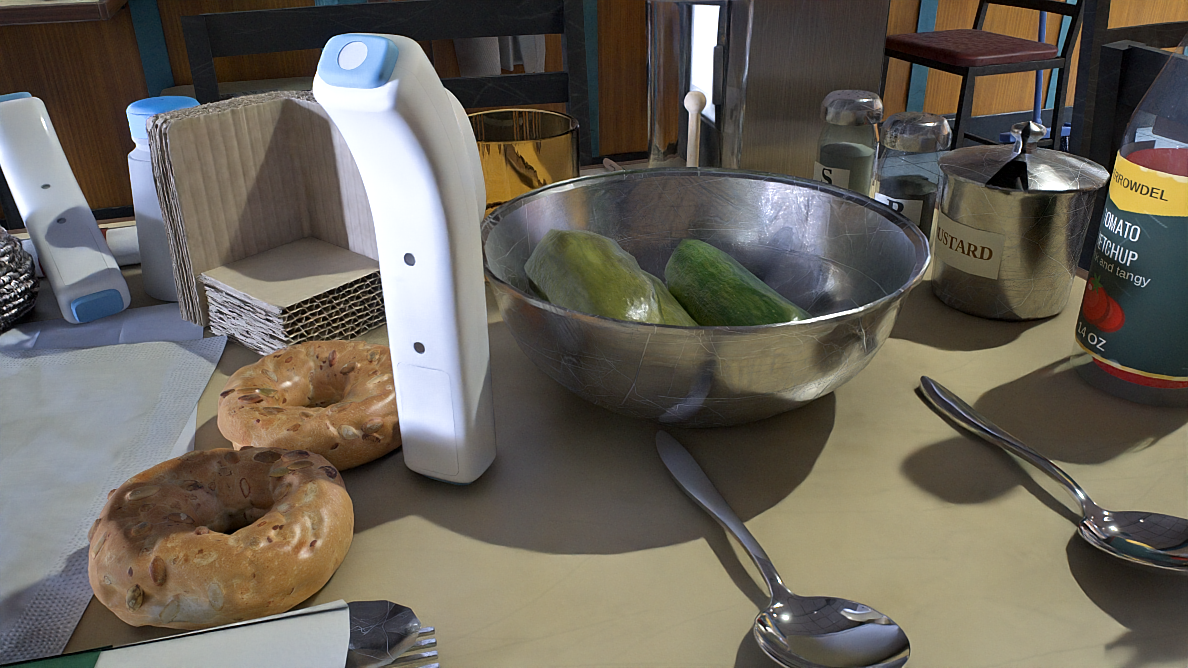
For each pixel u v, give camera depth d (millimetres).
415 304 335
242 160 494
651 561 332
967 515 352
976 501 360
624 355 348
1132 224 398
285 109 505
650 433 407
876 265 441
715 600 314
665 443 391
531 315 366
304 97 503
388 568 331
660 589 319
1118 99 716
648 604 312
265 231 516
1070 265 489
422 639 300
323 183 512
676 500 363
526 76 1067
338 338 485
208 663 263
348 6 994
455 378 345
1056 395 430
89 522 355
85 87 2539
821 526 348
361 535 347
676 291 460
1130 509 354
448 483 376
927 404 425
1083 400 426
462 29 1041
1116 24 3510
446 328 336
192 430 415
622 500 364
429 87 291
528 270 441
